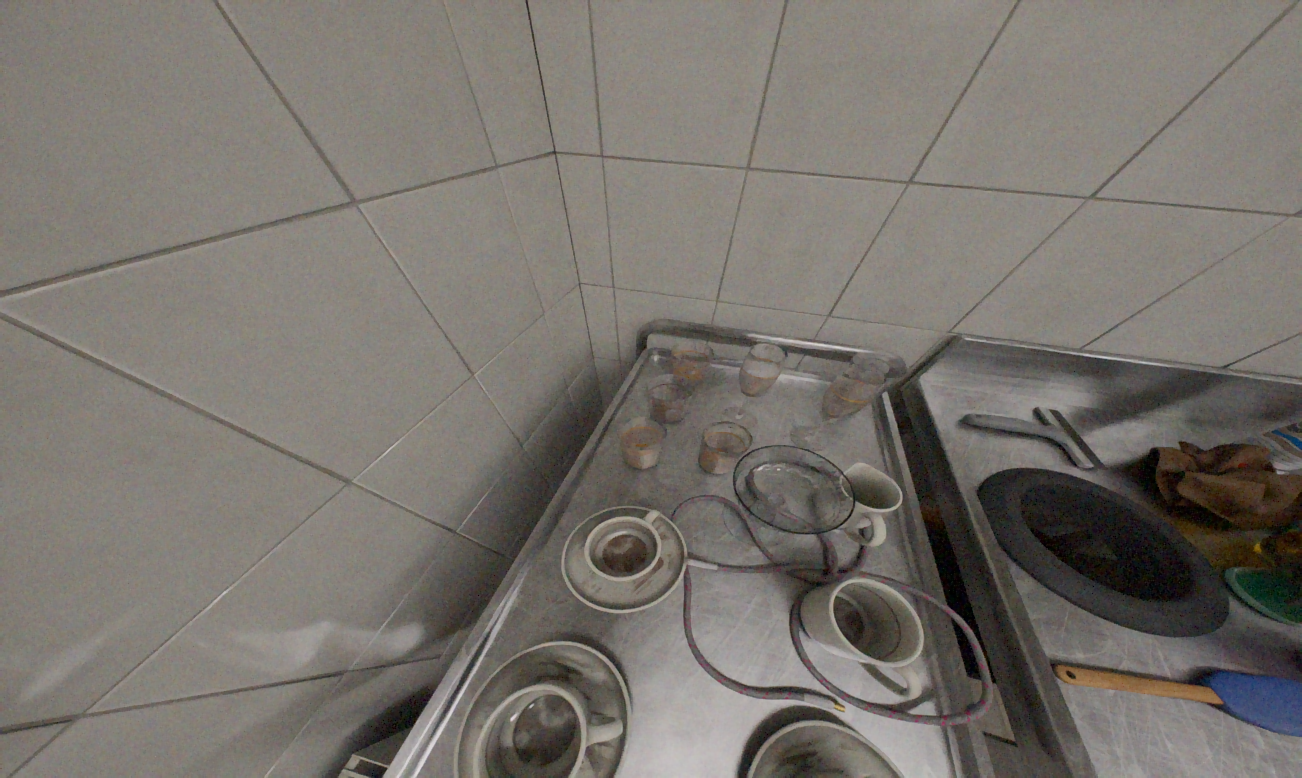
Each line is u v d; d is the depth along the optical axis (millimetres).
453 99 331
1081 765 293
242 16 197
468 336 440
